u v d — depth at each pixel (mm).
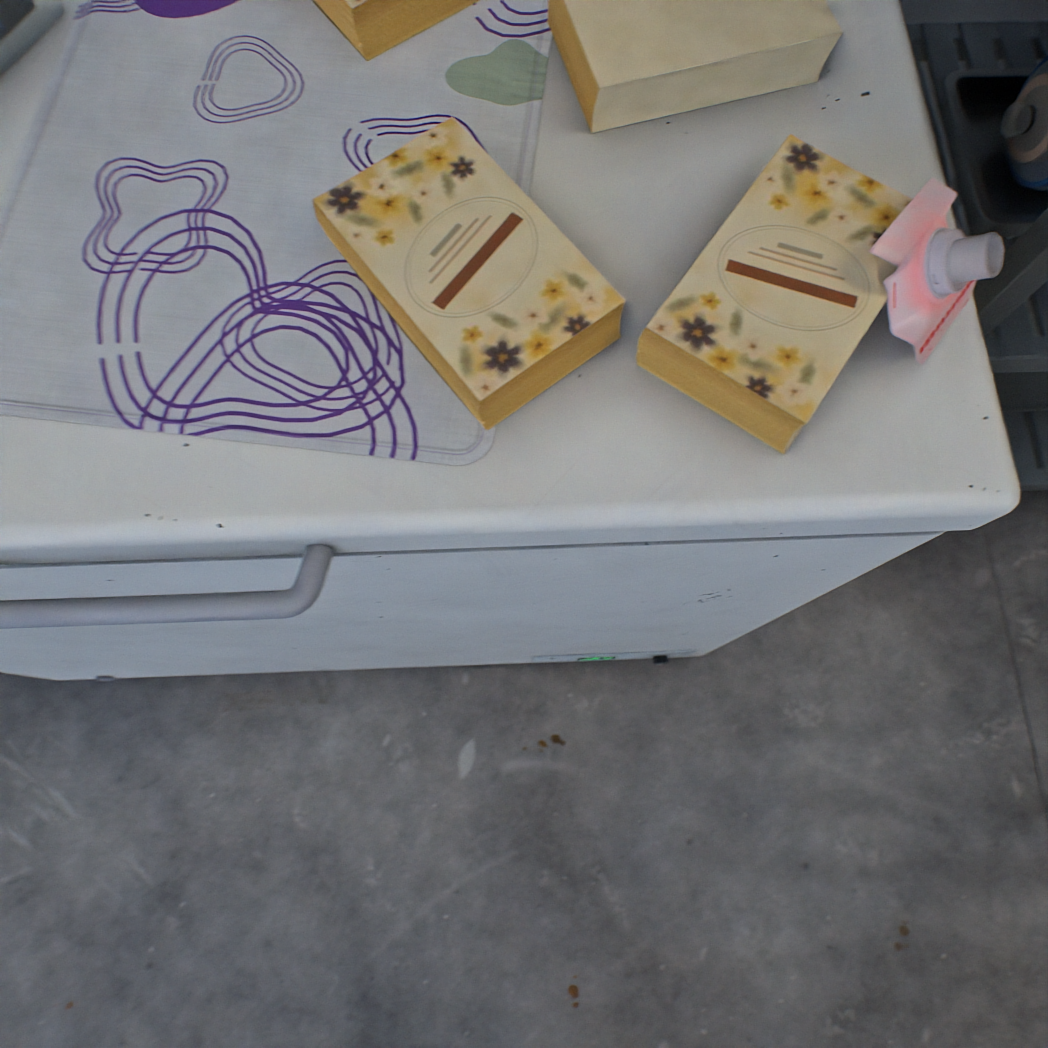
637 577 607
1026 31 855
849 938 1136
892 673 1253
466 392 426
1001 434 459
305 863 1164
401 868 1163
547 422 458
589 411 461
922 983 1119
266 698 1237
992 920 1144
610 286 438
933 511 450
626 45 493
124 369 467
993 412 463
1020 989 1117
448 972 1121
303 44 545
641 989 1116
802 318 435
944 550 1316
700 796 1195
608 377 468
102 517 440
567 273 441
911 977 1121
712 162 516
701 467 450
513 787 1198
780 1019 1105
